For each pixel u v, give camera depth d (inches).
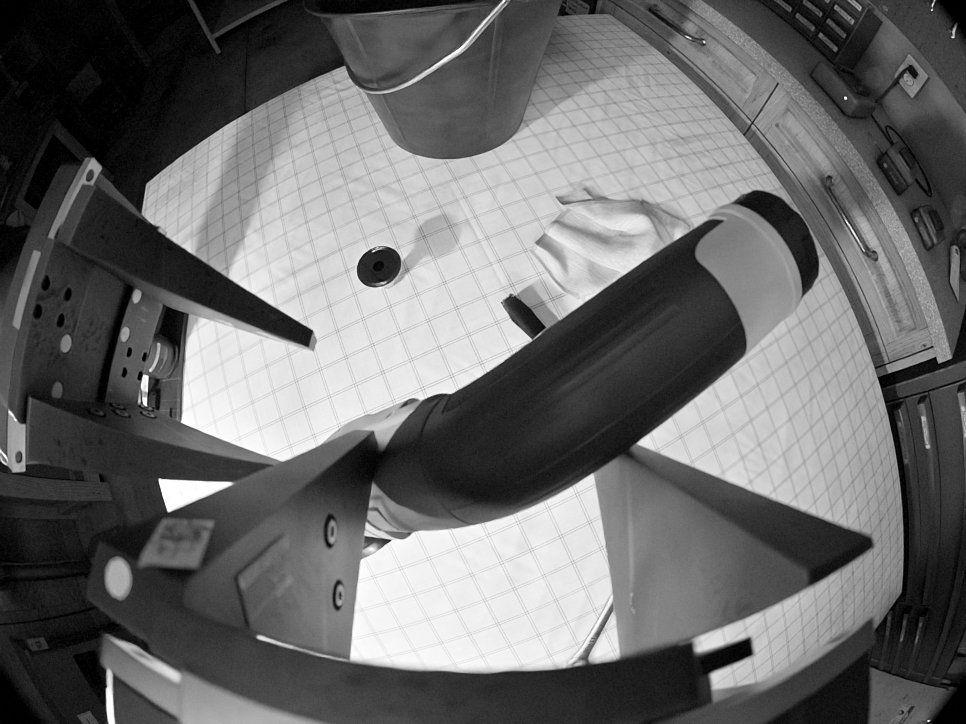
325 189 19.02
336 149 19.74
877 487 14.28
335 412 16.21
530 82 15.50
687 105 20.76
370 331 17.04
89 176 2.32
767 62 15.49
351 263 17.86
